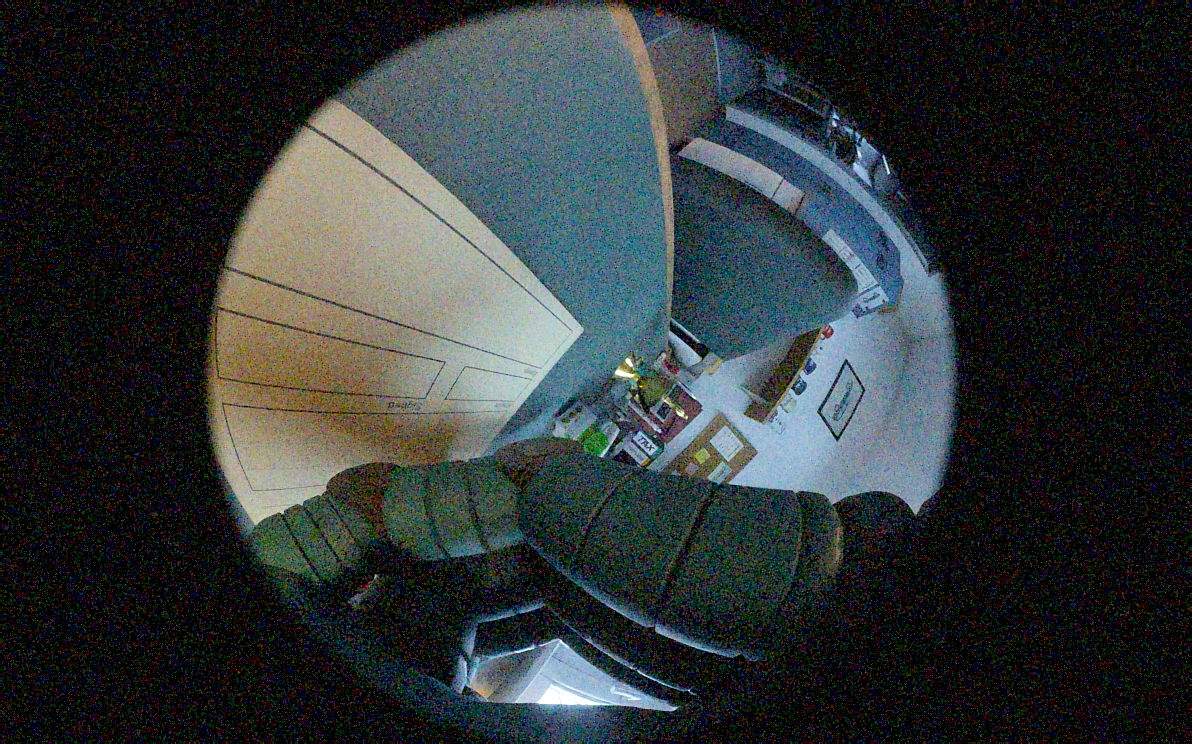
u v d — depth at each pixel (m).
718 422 1.184
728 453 1.146
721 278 0.174
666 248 0.124
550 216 0.052
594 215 0.063
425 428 0.071
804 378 0.948
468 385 0.077
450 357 0.061
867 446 0.615
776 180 0.528
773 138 0.466
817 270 0.072
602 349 0.175
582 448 0.061
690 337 0.838
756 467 1.067
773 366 1.050
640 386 0.268
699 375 1.228
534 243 0.056
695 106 0.503
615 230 0.077
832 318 0.082
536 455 0.056
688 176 0.099
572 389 0.190
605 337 0.160
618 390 0.431
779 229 0.079
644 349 0.327
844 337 0.777
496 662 0.152
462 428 0.093
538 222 0.051
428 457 0.084
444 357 0.058
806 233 0.067
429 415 0.069
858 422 0.694
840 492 0.702
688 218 0.134
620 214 0.071
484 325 0.063
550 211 0.051
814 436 0.891
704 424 1.227
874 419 0.598
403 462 0.070
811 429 0.907
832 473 0.776
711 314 0.264
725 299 0.201
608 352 0.193
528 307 0.073
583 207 0.057
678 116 0.565
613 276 0.104
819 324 0.099
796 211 0.528
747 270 0.132
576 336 0.118
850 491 0.611
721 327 0.271
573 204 0.054
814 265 0.072
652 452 1.061
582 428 0.204
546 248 0.061
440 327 0.050
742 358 1.138
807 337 0.818
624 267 0.105
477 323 0.060
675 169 0.101
